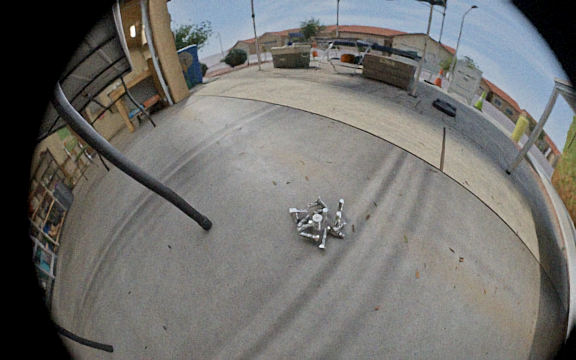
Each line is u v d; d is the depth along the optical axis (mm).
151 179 189
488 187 449
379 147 541
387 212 383
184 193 428
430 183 444
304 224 367
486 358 114
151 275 269
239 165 489
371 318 249
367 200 404
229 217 378
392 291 276
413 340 210
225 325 235
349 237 348
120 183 505
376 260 316
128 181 503
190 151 571
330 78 1234
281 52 1619
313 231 357
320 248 335
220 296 269
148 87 1123
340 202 353
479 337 164
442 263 298
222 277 293
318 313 260
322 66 1837
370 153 517
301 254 327
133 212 385
